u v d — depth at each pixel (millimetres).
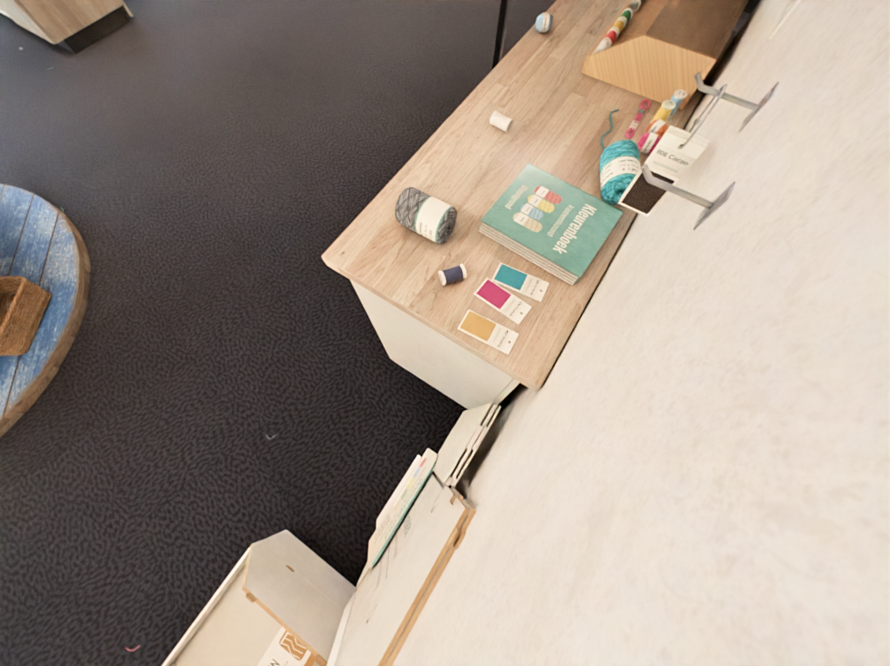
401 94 2147
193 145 1987
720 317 181
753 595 88
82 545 1252
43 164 1933
